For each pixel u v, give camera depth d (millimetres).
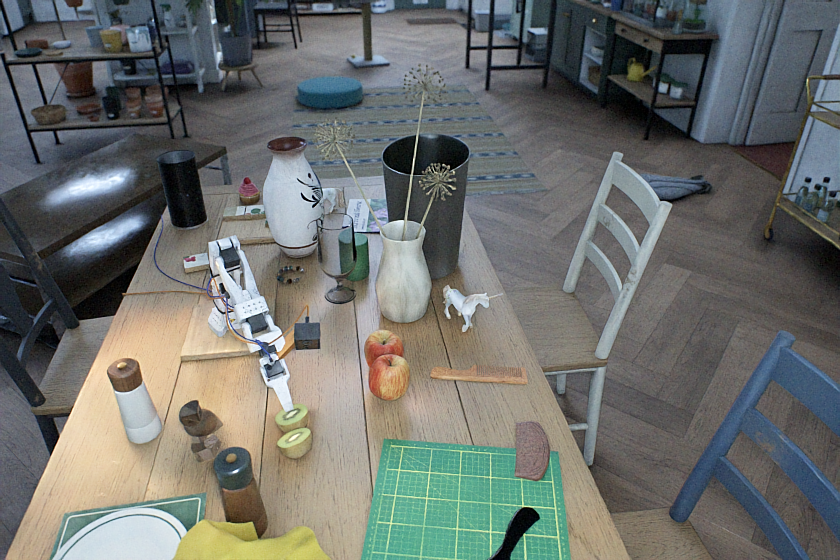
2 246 2223
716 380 2268
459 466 994
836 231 2731
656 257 3040
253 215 1736
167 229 1694
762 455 1960
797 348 2429
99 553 845
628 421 2091
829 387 939
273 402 1121
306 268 1522
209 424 968
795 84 4240
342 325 1323
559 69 6138
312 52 6917
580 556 861
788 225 3346
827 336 2496
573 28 5601
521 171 3955
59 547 858
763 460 1943
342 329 1310
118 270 2608
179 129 4654
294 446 978
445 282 1470
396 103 5218
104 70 6243
